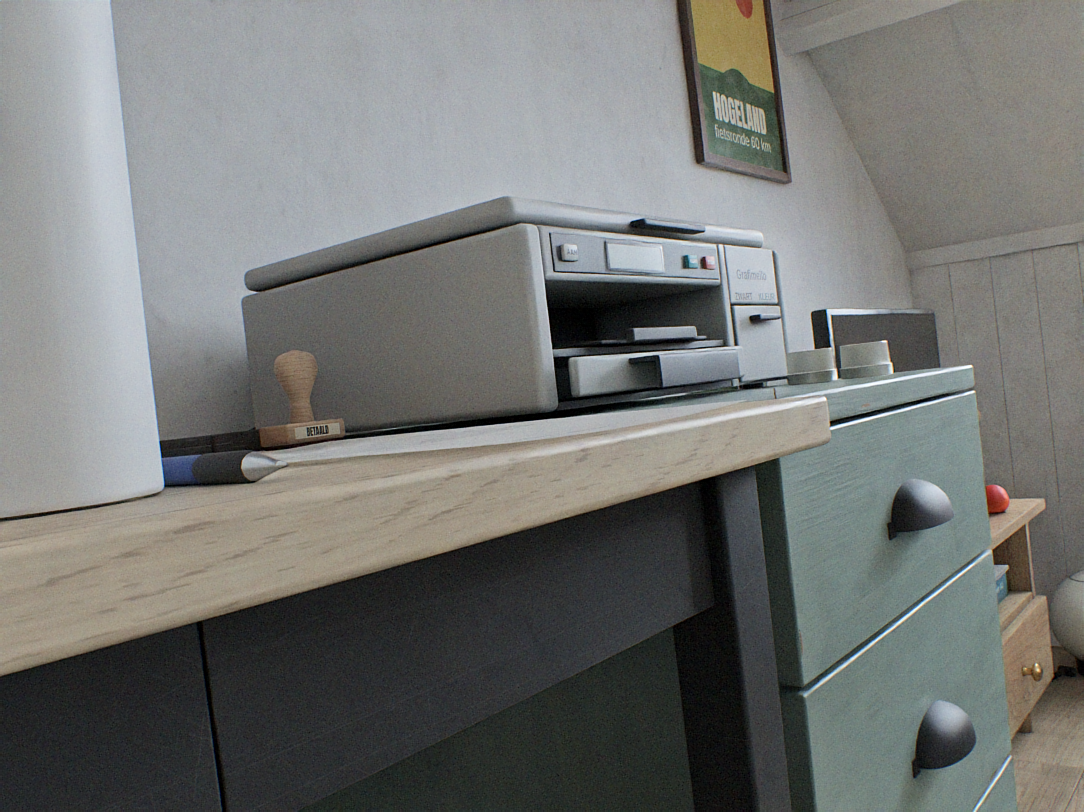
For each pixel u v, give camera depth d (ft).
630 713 2.007
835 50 6.885
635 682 1.993
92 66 0.903
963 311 8.083
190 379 2.930
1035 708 6.540
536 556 1.241
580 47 4.708
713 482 1.566
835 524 1.944
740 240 3.024
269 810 0.906
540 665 1.229
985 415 8.040
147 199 2.867
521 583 1.214
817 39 6.458
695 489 1.565
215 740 0.873
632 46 5.086
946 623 2.447
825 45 6.877
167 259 2.903
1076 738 5.959
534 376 2.135
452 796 2.351
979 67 6.641
